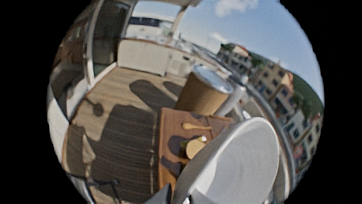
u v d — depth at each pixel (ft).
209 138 1.834
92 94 3.251
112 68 5.652
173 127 1.720
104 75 4.696
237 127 0.247
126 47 4.995
